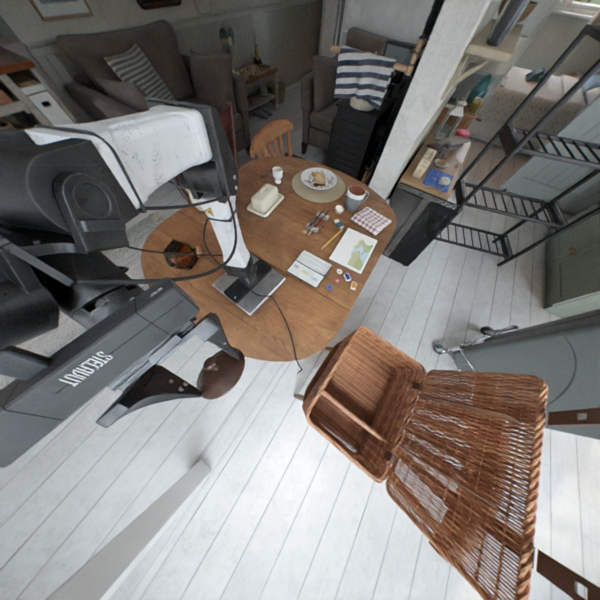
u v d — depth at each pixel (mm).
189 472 875
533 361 830
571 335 701
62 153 120
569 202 2095
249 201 882
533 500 296
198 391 252
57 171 118
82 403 103
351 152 1455
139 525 566
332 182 950
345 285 700
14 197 111
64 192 118
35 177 110
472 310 1525
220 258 725
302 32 3139
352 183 992
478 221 2029
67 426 1044
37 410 91
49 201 117
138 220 1771
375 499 977
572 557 918
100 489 938
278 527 912
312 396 677
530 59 3330
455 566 315
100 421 139
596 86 2434
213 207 358
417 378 669
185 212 826
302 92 1923
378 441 645
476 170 2493
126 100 1370
